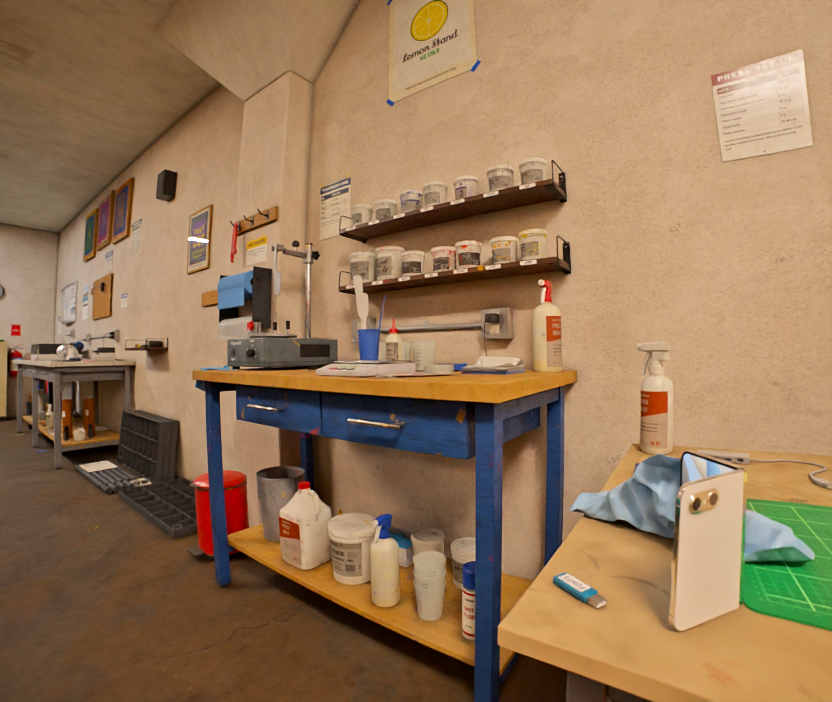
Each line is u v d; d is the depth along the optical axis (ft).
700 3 3.562
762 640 0.865
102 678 3.329
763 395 3.283
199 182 9.337
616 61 4.036
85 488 8.370
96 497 7.870
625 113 3.996
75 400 15.605
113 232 13.009
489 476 2.798
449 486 5.123
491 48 4.911
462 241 4.609
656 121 3.822
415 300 5.494
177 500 7.662
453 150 5.211
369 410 3.436
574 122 4.311
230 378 4.480
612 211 4.087
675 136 3.722
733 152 3.427
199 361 8.946
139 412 10.684
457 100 5.191
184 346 9.432
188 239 9.391
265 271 6.369
